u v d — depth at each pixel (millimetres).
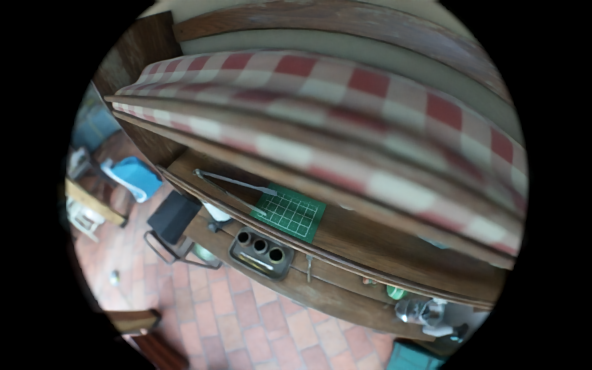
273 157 120
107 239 1429
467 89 180
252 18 231
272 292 1353
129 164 1516
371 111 126
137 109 166
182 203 896
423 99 120
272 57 157
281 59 155
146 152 396
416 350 752
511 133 166
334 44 241
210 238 791
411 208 94
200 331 1058
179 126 144
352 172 96
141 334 783
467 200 69
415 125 118
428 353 667
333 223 395
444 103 115
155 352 705
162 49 295
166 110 136
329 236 375
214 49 329
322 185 124
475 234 79
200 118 123
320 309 612
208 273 1411
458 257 324
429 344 785
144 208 1788
